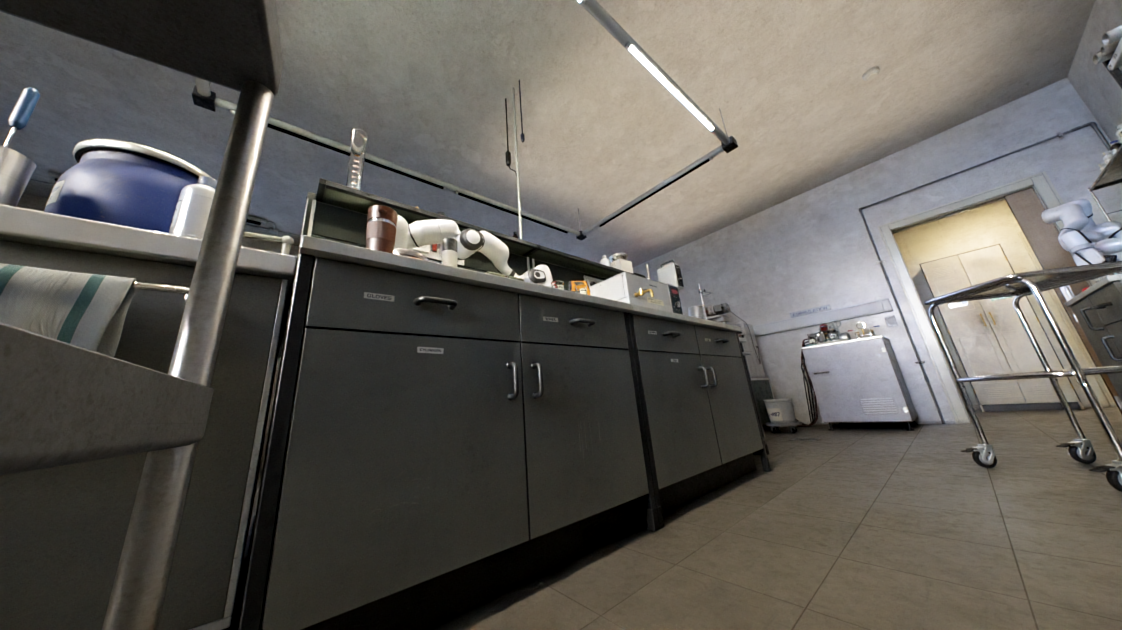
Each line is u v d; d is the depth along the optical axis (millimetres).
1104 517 1067
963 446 2245
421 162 3430
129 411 155
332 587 641
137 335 650
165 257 685
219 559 640
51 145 2895
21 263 587
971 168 3386
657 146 3472
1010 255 4190
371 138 3088
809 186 4389
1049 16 2491
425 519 772
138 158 779
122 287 609
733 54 2584
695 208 4692
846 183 4178
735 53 2578
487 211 4367
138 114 2680
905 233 4942
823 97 3039
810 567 914
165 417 190
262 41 303
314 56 2361
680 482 1530
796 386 4312
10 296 529
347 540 674
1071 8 2448
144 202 756
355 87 2604
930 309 1931
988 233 4346
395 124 2961
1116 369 1348
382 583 691
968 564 868
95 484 575
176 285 703
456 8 2147
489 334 1014
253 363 747
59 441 116
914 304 3582
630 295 1618
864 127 3440
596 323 1347
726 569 938
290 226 4348
